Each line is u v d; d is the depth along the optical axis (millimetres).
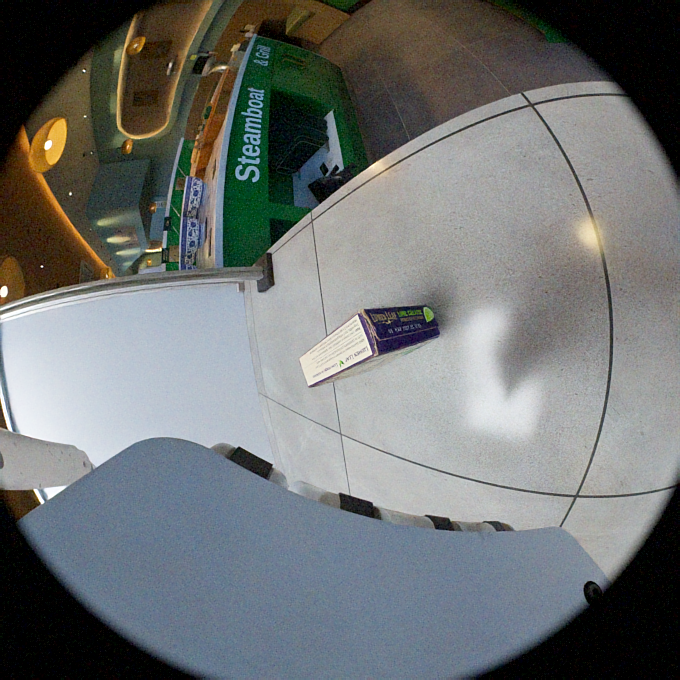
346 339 140
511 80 326
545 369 102
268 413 514
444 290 157
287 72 682
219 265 573
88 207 2380
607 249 58
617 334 59
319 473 354
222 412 496
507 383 124
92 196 2386
